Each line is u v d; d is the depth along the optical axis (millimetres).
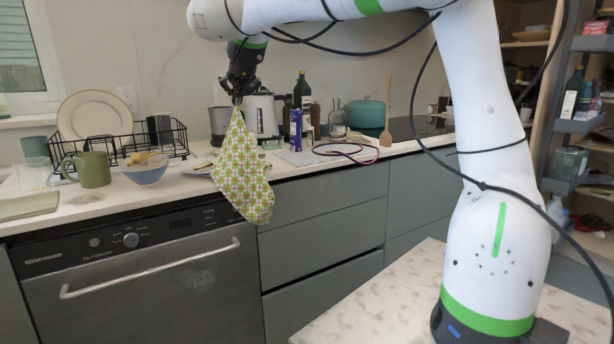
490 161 551
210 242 962
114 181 953
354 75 1858
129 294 870
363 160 1200
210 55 1407
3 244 703
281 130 1451
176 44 1323
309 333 527
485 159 555
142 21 1238
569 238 385
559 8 1422
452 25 537
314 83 1728
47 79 1275
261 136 1362
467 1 485
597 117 1638
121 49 1225
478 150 560
